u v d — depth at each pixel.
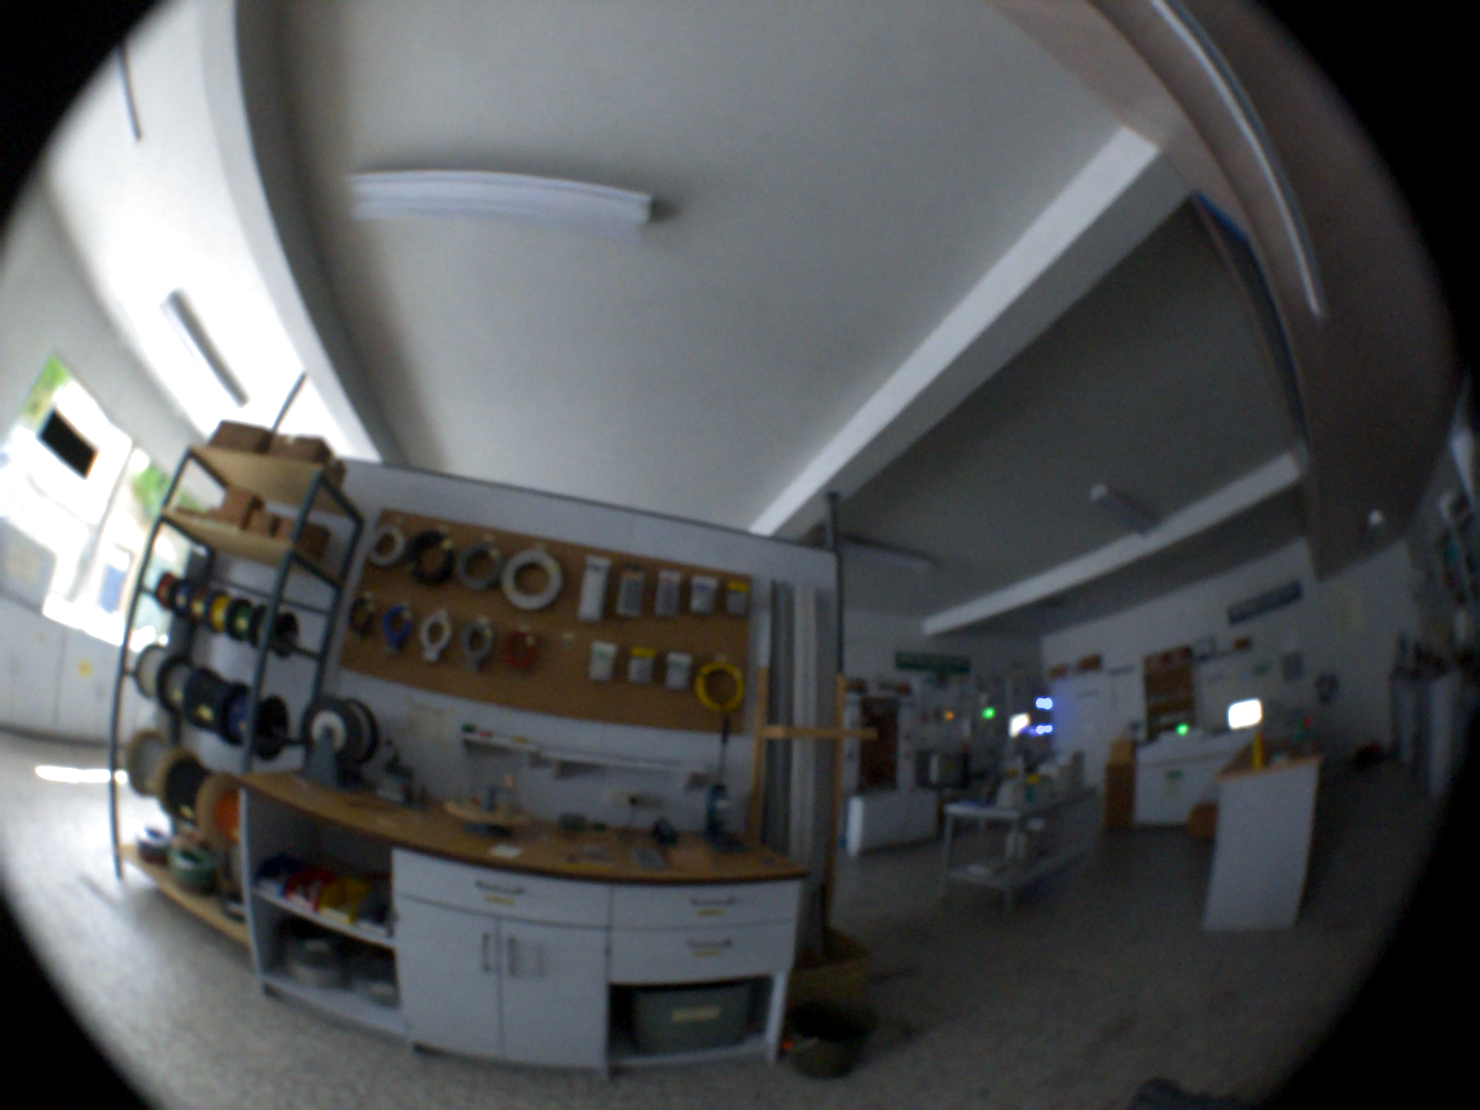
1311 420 0.618
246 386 1.875
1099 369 1.560
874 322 1.662
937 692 5.301
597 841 1.360
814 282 1.521
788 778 1.912
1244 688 2.779
